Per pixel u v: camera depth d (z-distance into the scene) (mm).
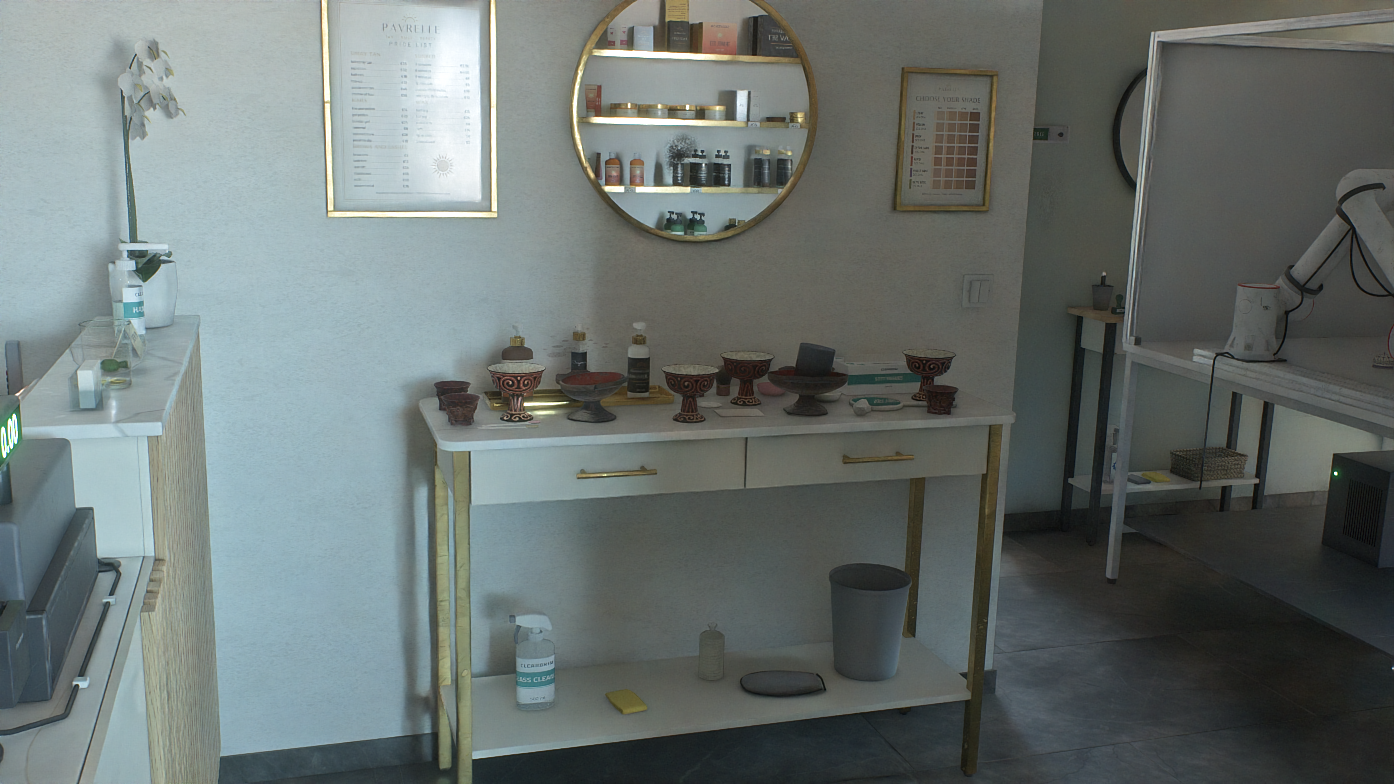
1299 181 4457
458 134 2888
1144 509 5280
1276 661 3900
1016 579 4557
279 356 2876
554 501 3136
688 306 3138
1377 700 3646
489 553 3113
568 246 3020
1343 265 4579
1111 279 5025
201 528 2631
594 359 3094
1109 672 3789
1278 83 4356
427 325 2959
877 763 3210
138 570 1811
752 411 2908
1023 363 4982
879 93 3174
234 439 2883
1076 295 4992
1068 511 5096
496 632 3159
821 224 3198
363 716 3101
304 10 2748
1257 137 4376
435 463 2956
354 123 2818
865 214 3228
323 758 3082
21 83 2618
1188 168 4327
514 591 3151
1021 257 3384
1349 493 4167
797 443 2833
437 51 2839
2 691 1222
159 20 2670
